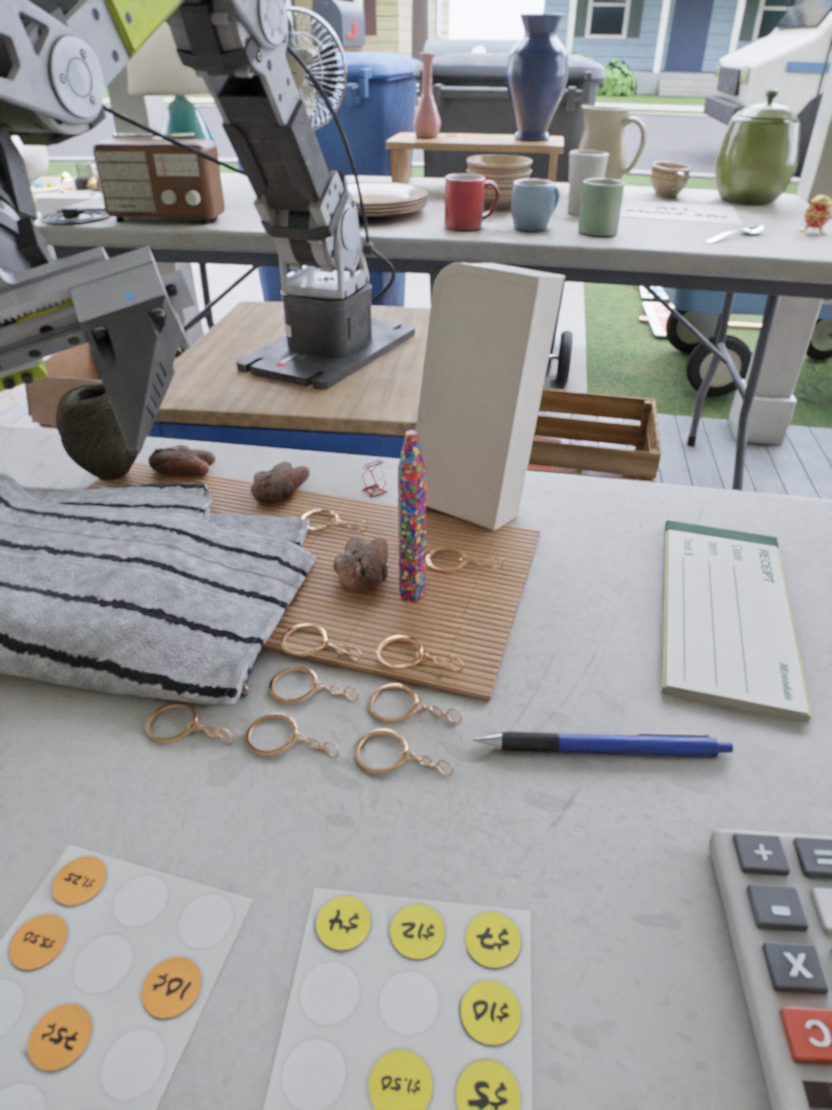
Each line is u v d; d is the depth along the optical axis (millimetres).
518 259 1399
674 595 499
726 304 1905
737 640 462
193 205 1488
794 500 616
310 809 369
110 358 334
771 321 1536
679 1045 280
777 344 2106
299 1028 285
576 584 521
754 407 2216
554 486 633
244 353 863
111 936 314
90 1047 278
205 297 2158
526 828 361
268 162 666
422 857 348
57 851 348
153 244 1511
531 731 411
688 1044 281
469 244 1400
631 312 3372
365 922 320
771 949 292
